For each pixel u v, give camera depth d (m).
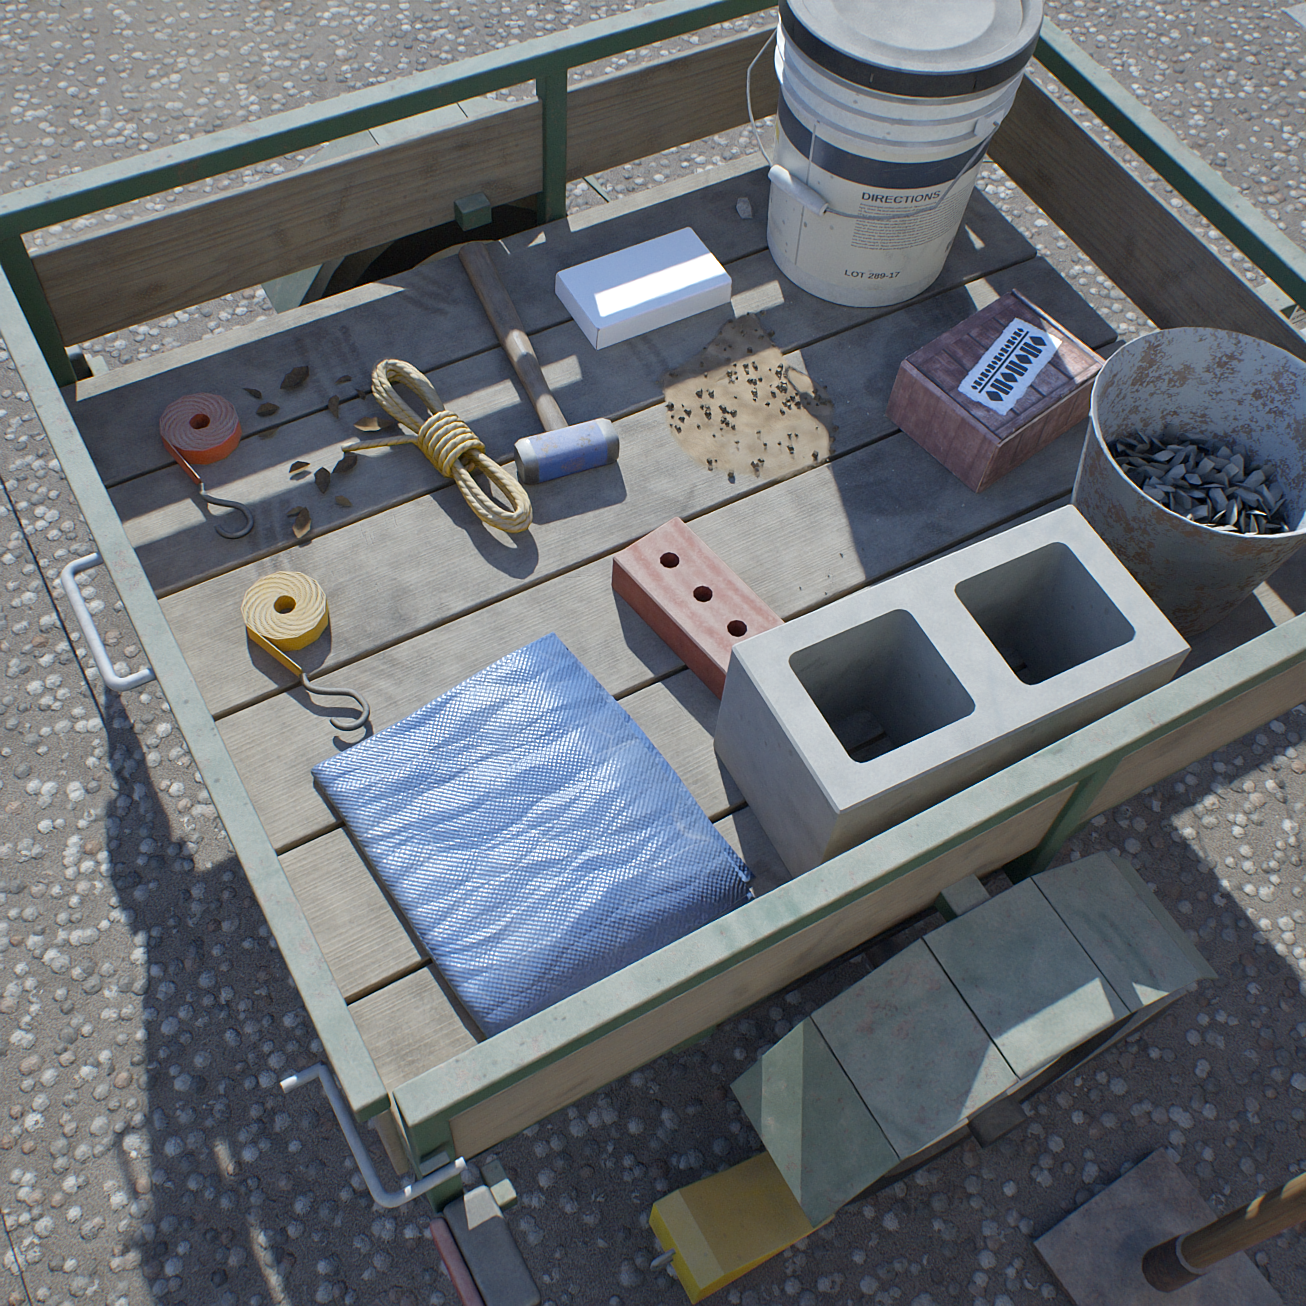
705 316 1.864
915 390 1.720
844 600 1.403
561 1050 1.105
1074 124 1.832
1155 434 1.669
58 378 1.734
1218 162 2.710
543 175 1.889
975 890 1.382
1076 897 1.401
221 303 2.389
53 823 1.884
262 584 1.576
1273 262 1.625
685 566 1.582
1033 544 1.453
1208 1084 1.779
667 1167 1.688
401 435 1.730
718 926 1.157
